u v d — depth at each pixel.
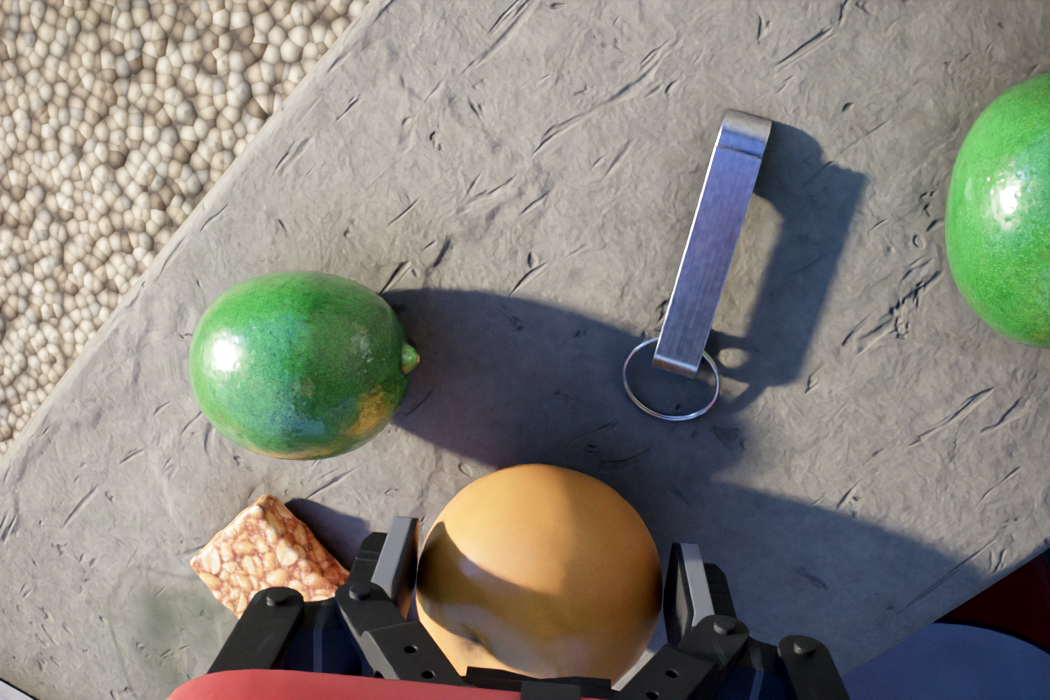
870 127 0.246
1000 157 0.201
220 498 0.339
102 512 0.356
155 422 0.335
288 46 0.758
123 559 0.361
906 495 0.276
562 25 0.257
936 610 0.285
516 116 0.268
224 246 0.305
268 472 0.329
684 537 0.298
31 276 0.896
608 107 0.261
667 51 0.253
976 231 0.207
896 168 0.247
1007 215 0.199
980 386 0.260
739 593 0.300
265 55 0.765
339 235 0.294
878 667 0.581
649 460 0.292
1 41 0.822
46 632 0.388
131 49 0.792
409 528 0.258
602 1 0.252
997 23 0.229
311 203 0.292
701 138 0.258
